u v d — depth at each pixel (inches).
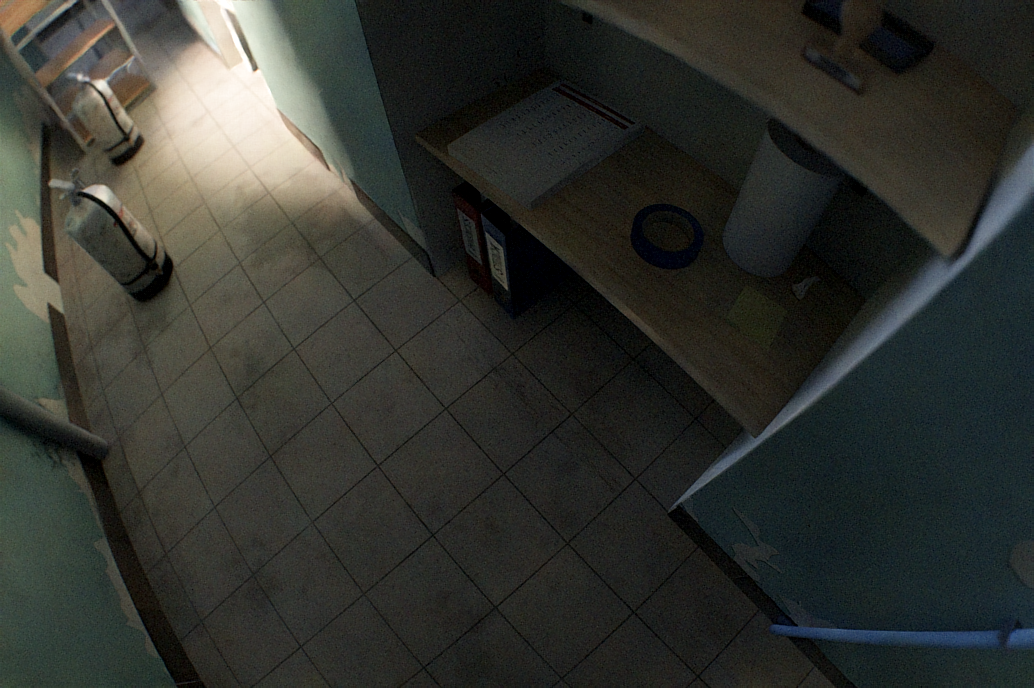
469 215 39.28
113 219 39.68
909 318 11.71
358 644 37.34
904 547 17.63
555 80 36.48
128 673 26.93
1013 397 9.73
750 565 33.91
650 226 30.50
